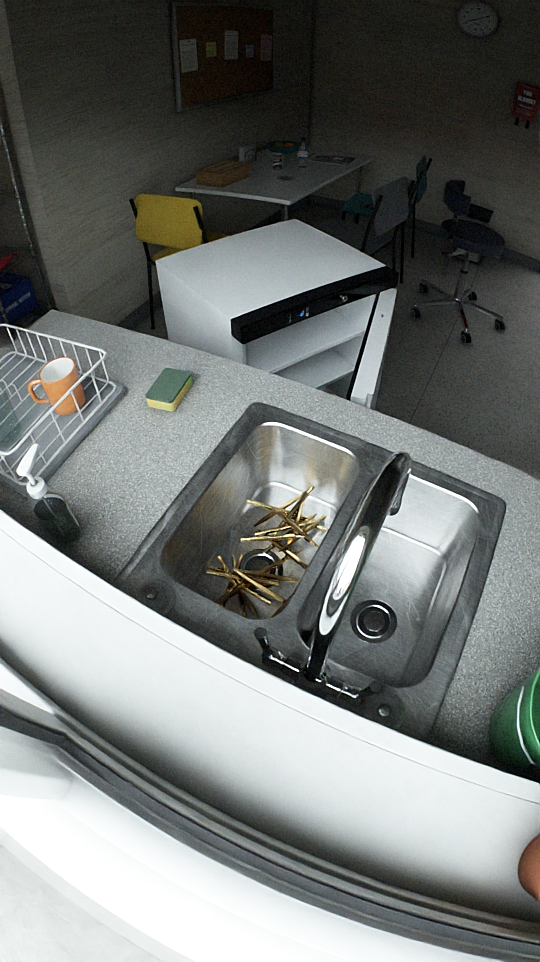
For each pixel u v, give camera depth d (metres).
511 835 0.364
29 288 2.460
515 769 0.539
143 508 0.824
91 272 2.134
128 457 0.890
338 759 0.425
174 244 2.035
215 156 2.488
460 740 0.599
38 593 0.520
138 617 0.510
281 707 0.457
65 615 0.506
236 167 2.262
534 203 2.900
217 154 2.493
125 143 1.837
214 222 2.856
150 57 1.590
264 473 1.041
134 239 2.291
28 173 1.520
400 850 0.366
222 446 0.902
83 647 0.485
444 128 2.773
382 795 0.402
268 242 1.542
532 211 2.961
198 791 0.402
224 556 0.964
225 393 0.992
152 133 1.945
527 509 0.834
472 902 0.324
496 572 0.759
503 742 0.543
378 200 1.964
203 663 0.483
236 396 0.987
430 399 2.311
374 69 2.590
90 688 0.458
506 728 0.536
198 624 0.702
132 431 0.929
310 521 0.966
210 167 2.277
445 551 0.954
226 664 0.483
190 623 0.703
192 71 1.861
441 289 2.772
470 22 1.951
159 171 2.161
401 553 0.973
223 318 1.276
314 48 2.601
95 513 0.815
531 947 0.221
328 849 0.369
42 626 0.496
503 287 3.080
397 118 2.873
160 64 1.671
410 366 2.456
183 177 2.355
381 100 2.796
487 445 2.144
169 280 1.459
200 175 2.264
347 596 0.402
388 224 2.183
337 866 0.349
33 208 1.680
